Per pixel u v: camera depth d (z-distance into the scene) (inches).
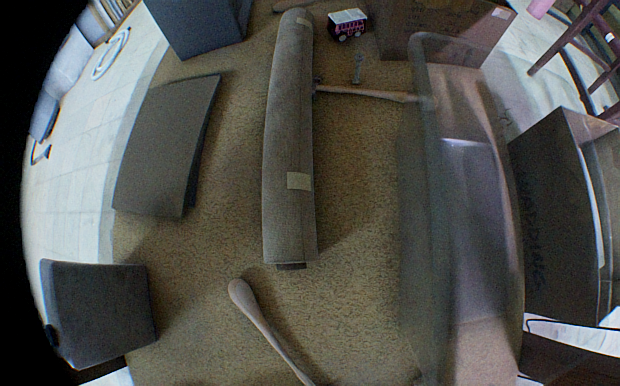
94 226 19.64
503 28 13.55
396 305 14.41
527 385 20.48
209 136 15.63
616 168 14.04
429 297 14.67
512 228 16.16
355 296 14.34
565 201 12.73
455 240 15.58
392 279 14.73
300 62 14.32
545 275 14.71
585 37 41.50
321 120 16.54
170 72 16.68
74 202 19.55
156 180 13.64
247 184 15.17
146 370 11.07
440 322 14.36
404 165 16.35
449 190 16.27
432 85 18.14
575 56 36.79
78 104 22.86
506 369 13.80
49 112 16.56
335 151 16.13
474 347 14.10
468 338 14.23
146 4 8.51
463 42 15.87
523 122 28.09
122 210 13.24
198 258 13.83
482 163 17.00
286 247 11.64
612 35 22.50
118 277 9.67
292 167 12.59
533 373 12.16
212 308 13.24
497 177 16.90
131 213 13.76
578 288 11.11
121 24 28.36
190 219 14.29
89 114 22.74
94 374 6.18
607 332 22.64
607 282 14.64
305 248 12.04
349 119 16.73
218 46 17.03
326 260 14.65
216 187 14.93
